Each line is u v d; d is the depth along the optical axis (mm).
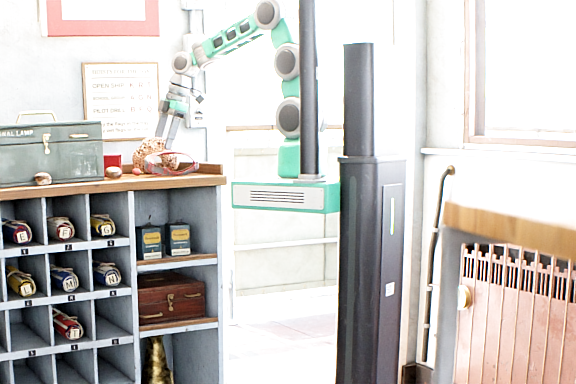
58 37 2412
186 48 2536
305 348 3944
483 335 2687
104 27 2379
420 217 3092
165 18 2517
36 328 2417
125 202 2263
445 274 1023
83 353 2425
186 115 2613
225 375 2934
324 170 2155
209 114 2651
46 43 2403
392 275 2092
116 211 2345
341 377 2137
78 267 2351
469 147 2783
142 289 2405
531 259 2588
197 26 2563
